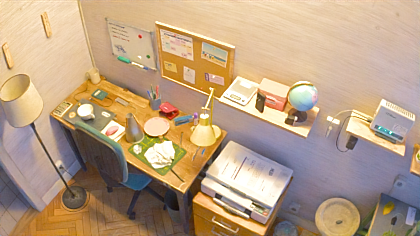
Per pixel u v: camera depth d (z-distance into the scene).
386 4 1.038
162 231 2.355
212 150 1.955
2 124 1.780
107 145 1.723
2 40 1.544
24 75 1.677
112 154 1.748
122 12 1.853
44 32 1.848
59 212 2.413
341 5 1.162
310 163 1.869
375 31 1.146
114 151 1.723
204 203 1.870
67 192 2.522
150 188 2.484
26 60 1.800
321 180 1.915
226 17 1.507
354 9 1.140
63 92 2.232
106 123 2.063
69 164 2.586
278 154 1.970
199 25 1.626
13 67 1.718
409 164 1.448
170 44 1.808
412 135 1.336
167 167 1.867
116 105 2.201
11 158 1.930
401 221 1.514
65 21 1.975
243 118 1.922
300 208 2.233
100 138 1.748
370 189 1.730
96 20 2.032
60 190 2.556
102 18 1.987
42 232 2.268
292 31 1.371
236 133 2.050
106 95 2.255
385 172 1.584
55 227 2.315
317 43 1.342
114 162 1.793
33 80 1.922
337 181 1.843
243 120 1.934
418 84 1.160
